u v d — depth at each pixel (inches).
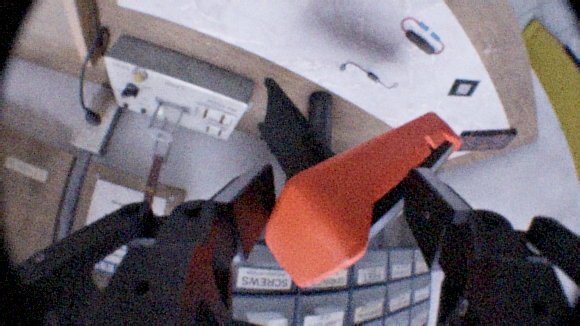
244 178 2.80
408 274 18.28
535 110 10.86
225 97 11.94
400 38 9.06
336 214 2.56
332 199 2.67
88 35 7.44
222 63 12.01
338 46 10.20
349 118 16.56
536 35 24.62
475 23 7.06
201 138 18.05
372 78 11.61
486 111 12.59
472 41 8.05
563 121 21.54
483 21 6.78
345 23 8.84
